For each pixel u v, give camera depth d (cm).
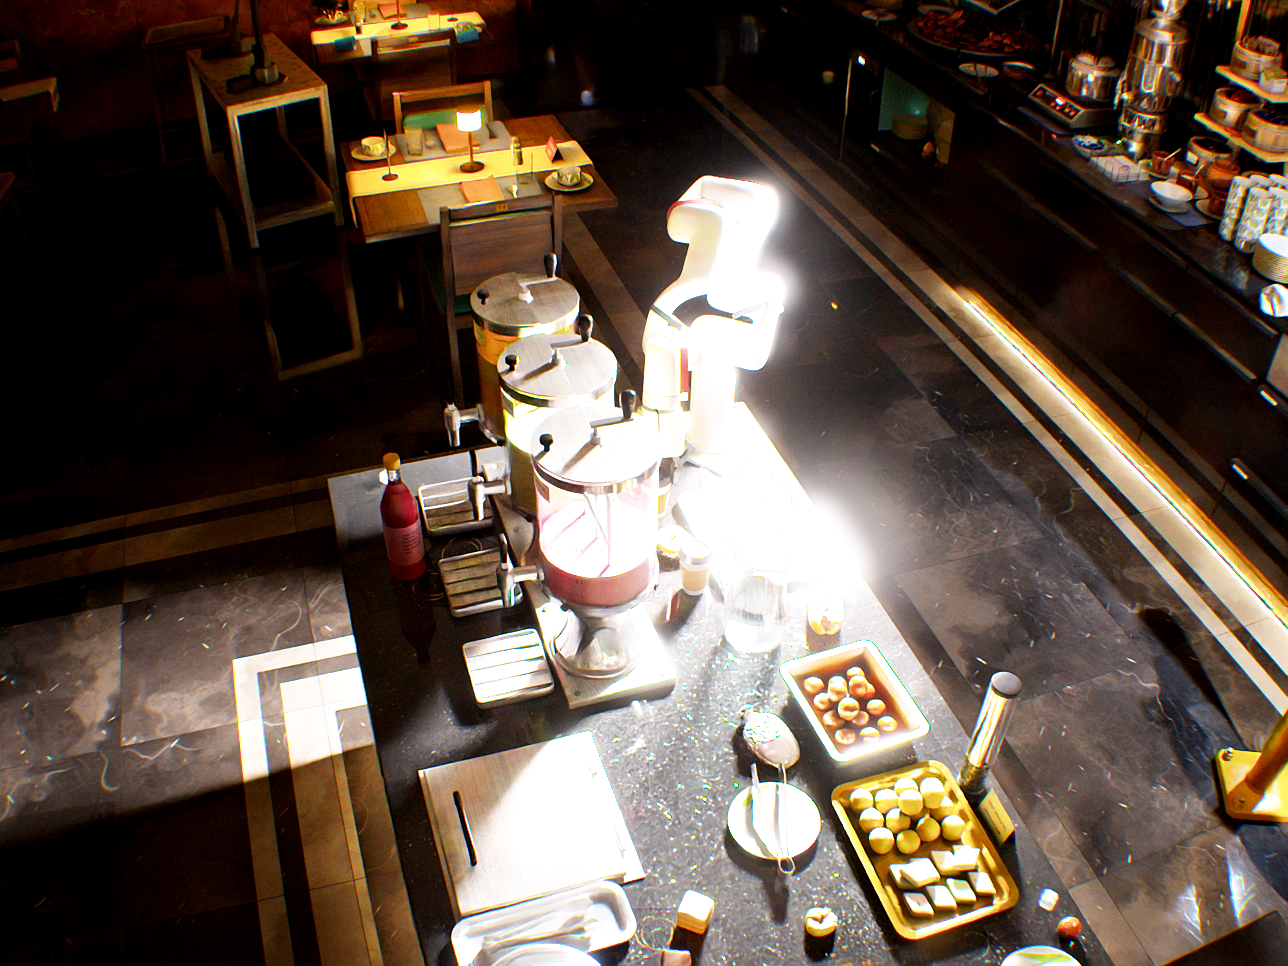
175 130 606.7
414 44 537.6
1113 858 276.3
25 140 543.6
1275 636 337.2
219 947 254.4
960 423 423.4
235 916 261.4
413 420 420.0
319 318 477.2
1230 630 339.6
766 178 593.0
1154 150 409.6
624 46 666.0
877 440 414.0
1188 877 270.5
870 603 221.7
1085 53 427.0
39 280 510.4
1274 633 338.2
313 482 391.4
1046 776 297.5
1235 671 325.9
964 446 412.2
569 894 170.1
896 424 422.0
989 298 480.4
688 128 647.2
